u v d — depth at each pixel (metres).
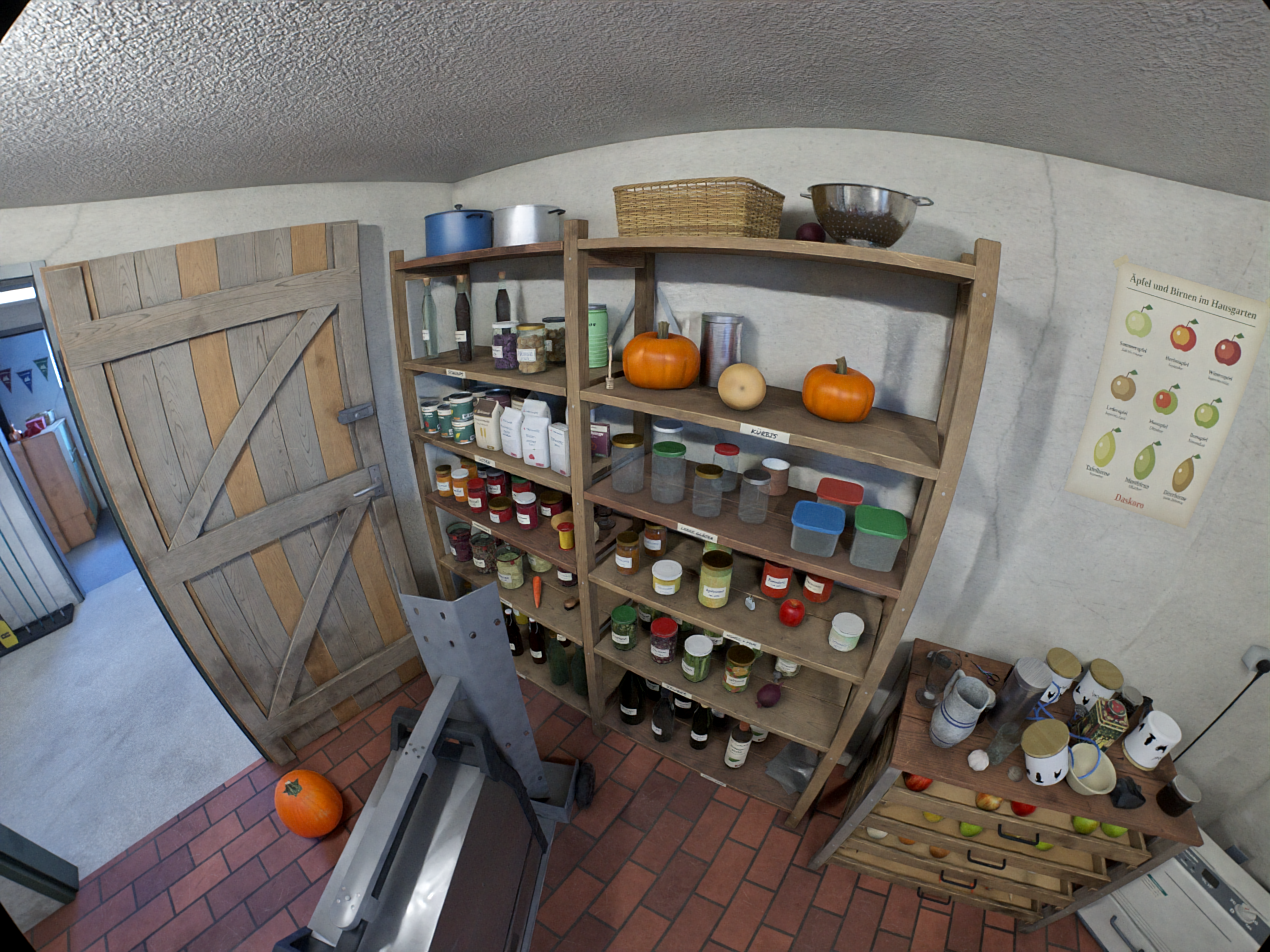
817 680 1.370
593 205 1.334
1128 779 0.607
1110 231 0.622
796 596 1.291
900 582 0.896
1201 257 0.508
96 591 1.955
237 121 0.528
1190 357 0.590
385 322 1.579
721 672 1.422
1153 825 0.502
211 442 1.087
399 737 0.888
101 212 0.606
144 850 0.814
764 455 1.343
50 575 1.621
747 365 0.972
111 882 0.676
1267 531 0.541
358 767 1.460
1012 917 0.836
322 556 1.473
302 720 1.433
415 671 1.958
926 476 0.771
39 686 1.187
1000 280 0.827
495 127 0.967
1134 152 0.466
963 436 0.709
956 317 0.879
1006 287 0.824
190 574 1.018
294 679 1.397
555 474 1.359
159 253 0.755
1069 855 0.712
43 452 2.025
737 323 1.132
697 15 0.456
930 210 0.858
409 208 1.496
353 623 1.636
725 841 1.327
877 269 0.988
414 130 0.880
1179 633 0.733
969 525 1.065
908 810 0.996
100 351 0.678
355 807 1.289
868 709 1.436
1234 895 0.417
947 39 0.385
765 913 1.054
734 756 1.443
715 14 0.449
